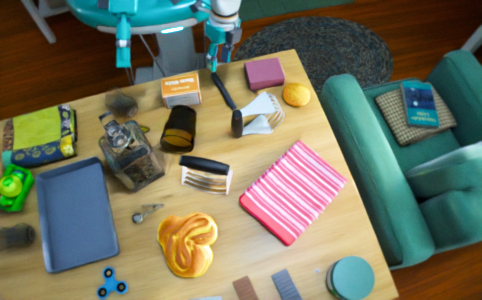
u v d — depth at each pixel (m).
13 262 0.764
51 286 0.743
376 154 1.035
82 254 0.772
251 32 2.030
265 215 0.800
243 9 2.110
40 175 0.833
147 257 0.775
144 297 0.737
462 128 1.234
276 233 0.777
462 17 2.117
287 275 0.749
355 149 1.071
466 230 0.792
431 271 1.433
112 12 0.556
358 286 0.691
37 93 1.860
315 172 0.852
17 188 0.763
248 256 0.776
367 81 1.871
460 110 1.222
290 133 0.911
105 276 0.747
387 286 0.740
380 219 0.989
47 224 0.800
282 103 0.951
